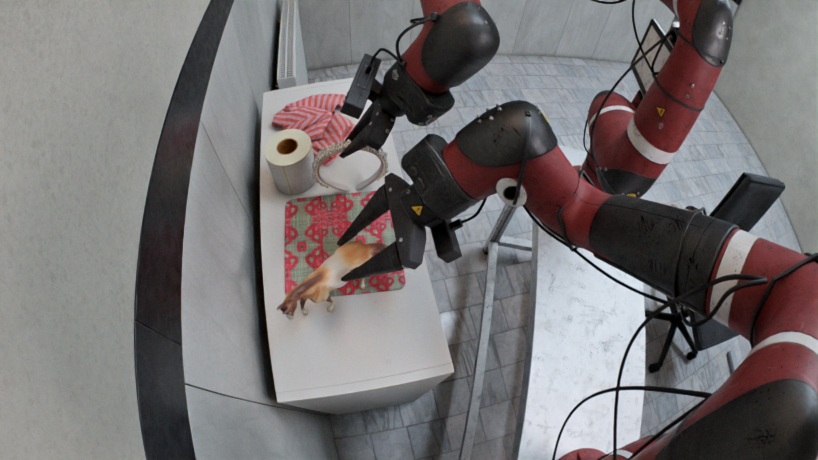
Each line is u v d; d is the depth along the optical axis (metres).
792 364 0.086
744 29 2.052
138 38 0.296
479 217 1.861
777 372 0.093
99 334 0.205
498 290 1.675
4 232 0.110
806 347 0.086
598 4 2.196
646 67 0.665
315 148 0.846
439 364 0.643
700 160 2.251
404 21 2.193
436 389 1.445
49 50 0.141
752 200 0.955
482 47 0.423
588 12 2.267
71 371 0.155
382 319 0.680
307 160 0.742
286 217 0.772
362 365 0.635
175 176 0.411
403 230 0.508
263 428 0.551
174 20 0.395
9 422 0.072
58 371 0.140
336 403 0.787
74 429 0.133
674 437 0.143
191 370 0.358
